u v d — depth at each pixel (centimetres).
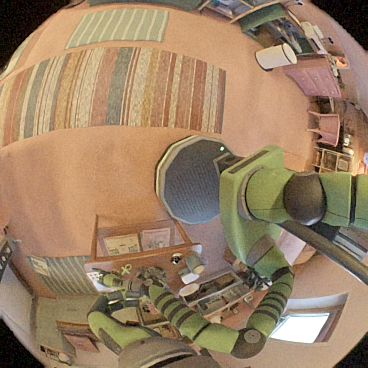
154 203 111.0
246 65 98.5
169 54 71.0
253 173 38.4
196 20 59.4
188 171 85.2
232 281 188.4
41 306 60.1
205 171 90.4
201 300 144.9
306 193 21.0
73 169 74.4
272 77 116.7
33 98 36.4
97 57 50.2
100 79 60.1
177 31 62.0
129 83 70.5
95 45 43.5
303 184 21.9
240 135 124.7
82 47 38.7
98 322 7.9
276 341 61.7
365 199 9.4
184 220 96.6
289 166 179.5
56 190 71.5
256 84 111.6
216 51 82.4
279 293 33.6
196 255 73.1
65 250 85.6
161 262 67.0
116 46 52.0
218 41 77.7
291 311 116.2
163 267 69.0
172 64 75.9
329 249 27.9
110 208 96.0
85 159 76.7
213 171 93.1
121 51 55.9
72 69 45.1
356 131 129.2
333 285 87.9
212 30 69.7
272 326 22.0
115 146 83.7
